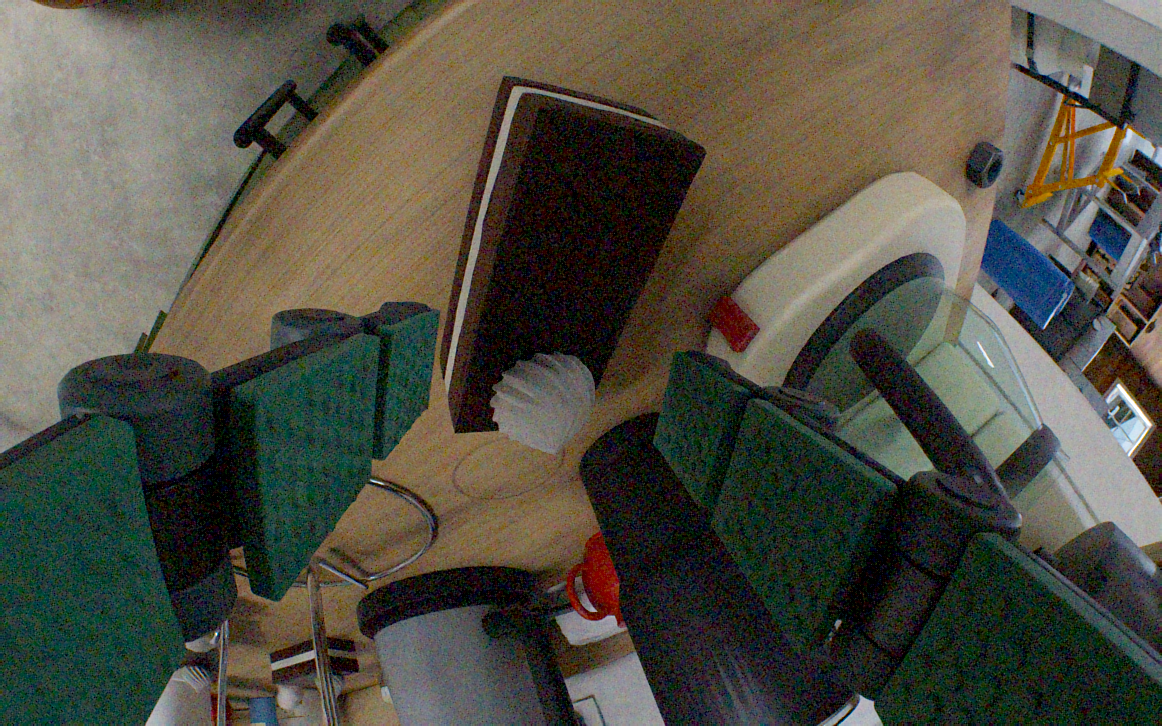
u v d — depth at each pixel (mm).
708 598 197
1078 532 173
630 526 244
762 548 60
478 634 338
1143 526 232
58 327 782
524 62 123
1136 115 693
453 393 171
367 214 142
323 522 50
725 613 190
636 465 259
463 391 158
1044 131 1541
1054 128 1484
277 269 142
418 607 344
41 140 494
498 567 386
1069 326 2762
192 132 693
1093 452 311
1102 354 3762
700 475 86
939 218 181
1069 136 1388
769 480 61
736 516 69
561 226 124
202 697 421
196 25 547
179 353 146
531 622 315
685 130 157
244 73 666
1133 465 271
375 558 313
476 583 360
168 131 663
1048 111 1431
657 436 113
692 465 89
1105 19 434
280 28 636
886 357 147
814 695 155
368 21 700
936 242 195
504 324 143
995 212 1919
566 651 572
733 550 68
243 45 625
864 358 156
